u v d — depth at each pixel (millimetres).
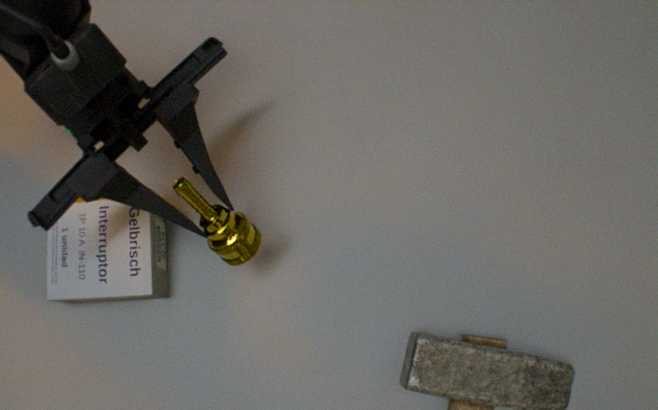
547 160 411
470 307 379
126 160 421
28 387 366
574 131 418
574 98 427
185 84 300
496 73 435
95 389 366
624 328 369
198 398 364
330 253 394
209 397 365
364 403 361
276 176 413
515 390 320
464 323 376
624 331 368
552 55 440
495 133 419
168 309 384
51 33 163
